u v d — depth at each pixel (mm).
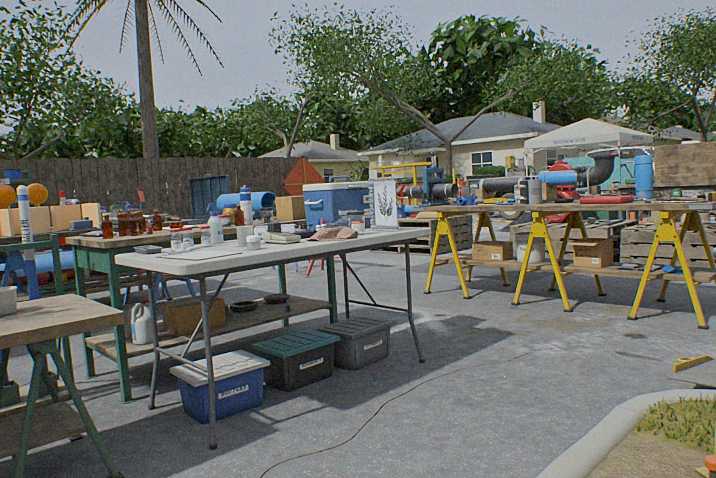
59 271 2676
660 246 5207
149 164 10263
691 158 5860
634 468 1521
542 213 4033
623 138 15583
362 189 3130
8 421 1963
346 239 2573
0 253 4265
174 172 10625
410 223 7956
